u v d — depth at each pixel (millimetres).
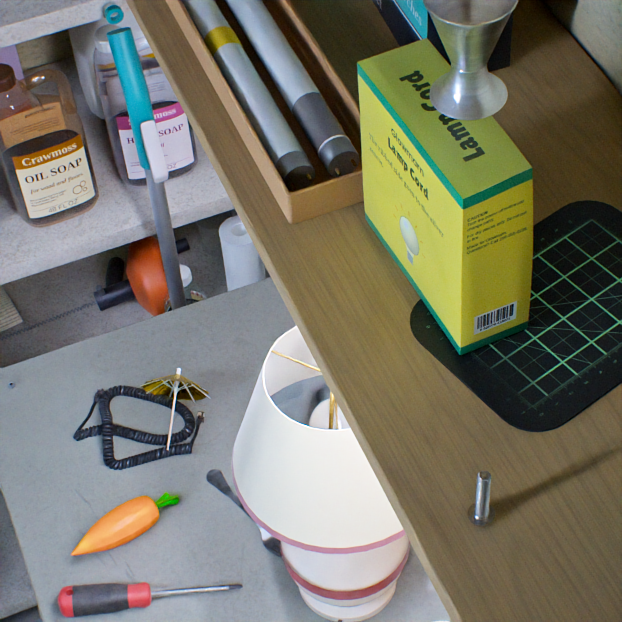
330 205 984
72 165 1876
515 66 1078
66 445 1727
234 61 1054
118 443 1725
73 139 1847
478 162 811
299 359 1412
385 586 1487
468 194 794
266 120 1012
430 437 863
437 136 828
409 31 1062
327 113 1013
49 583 1606
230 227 2157
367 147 920
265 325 1833
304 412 1700
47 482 1694
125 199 1965
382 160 901
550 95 1055
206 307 1858
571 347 899
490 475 790
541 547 811
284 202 976
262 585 1590
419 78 863
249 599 1580
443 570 804
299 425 1259
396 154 871
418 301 930
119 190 1977
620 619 779
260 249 980
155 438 1712
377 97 866
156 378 1702
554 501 830
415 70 869
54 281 2438
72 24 1655
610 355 894
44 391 1782
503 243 837
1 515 2609
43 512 1667
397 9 1076
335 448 1263
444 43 809
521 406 872
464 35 789
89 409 1761
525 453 852
